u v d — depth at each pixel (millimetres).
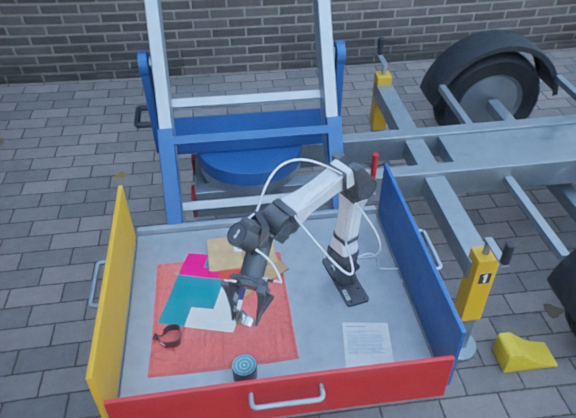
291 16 3585
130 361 1448
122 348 1470
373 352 1468
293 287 1639
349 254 1446
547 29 3918
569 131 2358
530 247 2496
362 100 3500
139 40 3549
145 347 1481
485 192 2794
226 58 3705
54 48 3511
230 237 1232
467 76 2781
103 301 1319
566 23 3911
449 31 3815
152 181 2858
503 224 2612
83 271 2379
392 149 2349
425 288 1467
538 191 2800
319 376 1239
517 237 2545
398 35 3778
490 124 2384
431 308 1436
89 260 2428
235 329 1522
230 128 2066
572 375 2005
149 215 2655
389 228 1754
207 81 3685
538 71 3025
